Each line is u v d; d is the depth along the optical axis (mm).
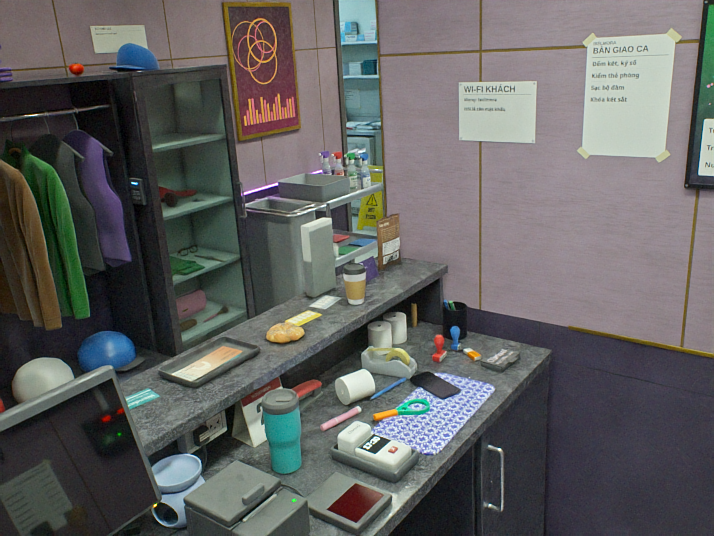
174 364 1598
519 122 1951
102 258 2863
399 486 1452
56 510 1023
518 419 1899
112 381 1119
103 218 2967
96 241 2836
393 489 1444
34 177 2685
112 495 1090
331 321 1808
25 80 2562
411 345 2102
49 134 2806
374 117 7504
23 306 2792
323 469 1524
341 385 1777
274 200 4114
